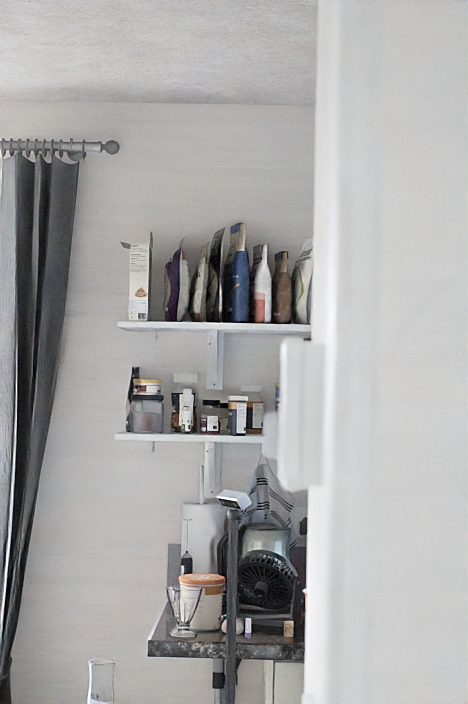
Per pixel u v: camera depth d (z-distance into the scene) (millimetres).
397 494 498
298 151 3718
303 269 3540
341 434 509
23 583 3619
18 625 3689
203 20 2889
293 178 3715
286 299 3525
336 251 517
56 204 3628
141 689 3677
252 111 3724
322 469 720
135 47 3130
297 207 3713
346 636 502
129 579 3687
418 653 495
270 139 3720
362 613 502
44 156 3632
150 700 3675
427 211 501
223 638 3110
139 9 2816
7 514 3555
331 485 515
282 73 3354
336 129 521
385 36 503
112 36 3037
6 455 3566
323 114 997
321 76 1047
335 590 509
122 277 3716
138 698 3676
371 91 509
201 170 3721
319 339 985
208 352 3691
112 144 3618
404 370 499
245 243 3534
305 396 721
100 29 2980
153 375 3705
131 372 3706
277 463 3690
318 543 933
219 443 3682
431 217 501
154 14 2851
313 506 1028
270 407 3696
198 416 3699
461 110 502
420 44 503
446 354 499
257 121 3723
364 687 501
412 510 497
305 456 720
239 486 3690
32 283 3690
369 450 504
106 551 3691
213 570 3561
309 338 3603
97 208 3723
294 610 3221
